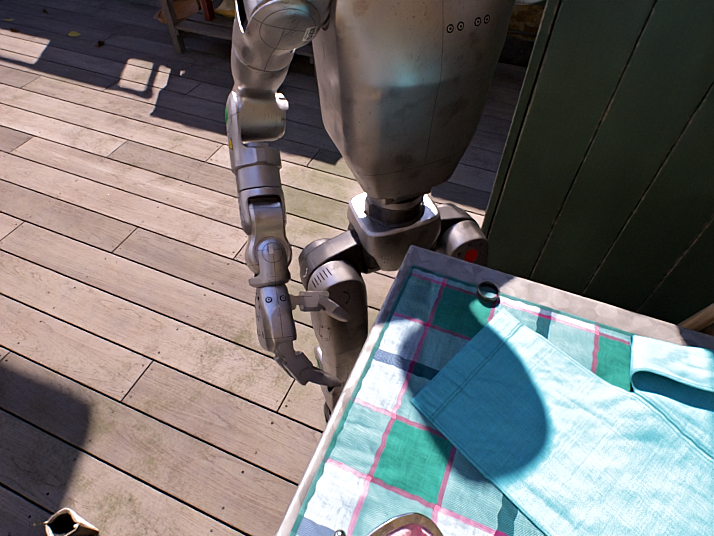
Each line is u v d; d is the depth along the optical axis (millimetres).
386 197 612
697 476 370
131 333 1441
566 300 486
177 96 2363
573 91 742
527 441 386
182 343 1420
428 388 416
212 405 1292
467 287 495
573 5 657
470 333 457
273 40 441
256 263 579
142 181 1920
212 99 2347
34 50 2684
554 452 380
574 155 819
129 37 2806
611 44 674
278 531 344
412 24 435
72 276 1587
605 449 382
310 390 1325
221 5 2630
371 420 399
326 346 774
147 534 1083
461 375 425
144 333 1442
